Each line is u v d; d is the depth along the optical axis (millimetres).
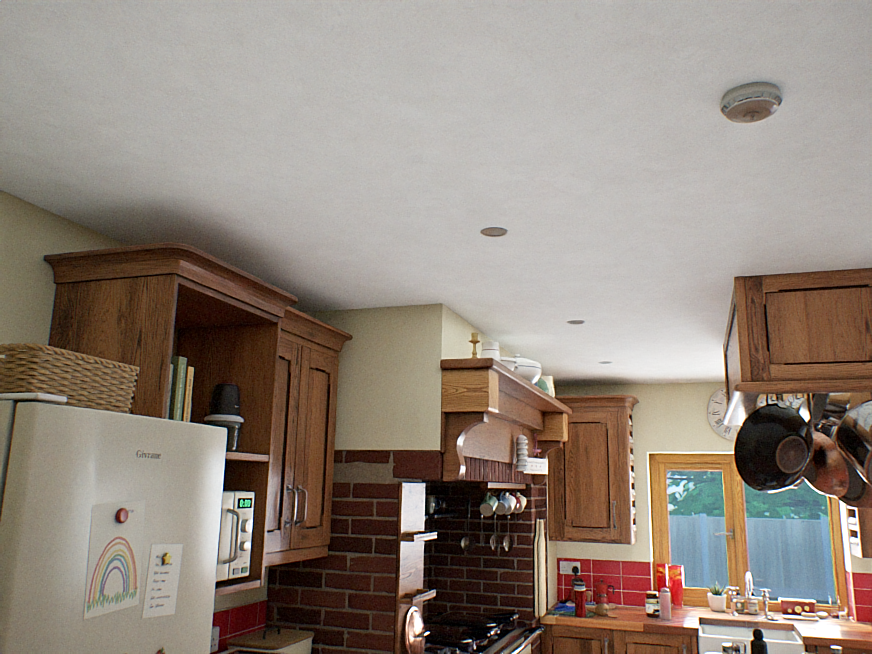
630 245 2428
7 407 1350
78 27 1319
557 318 3487
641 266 2653
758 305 2708
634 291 2987
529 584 4682
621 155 1778
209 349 2679
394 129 1672
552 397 4349
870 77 1425
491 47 1353
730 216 2155
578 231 2307
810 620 4820
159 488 1616
